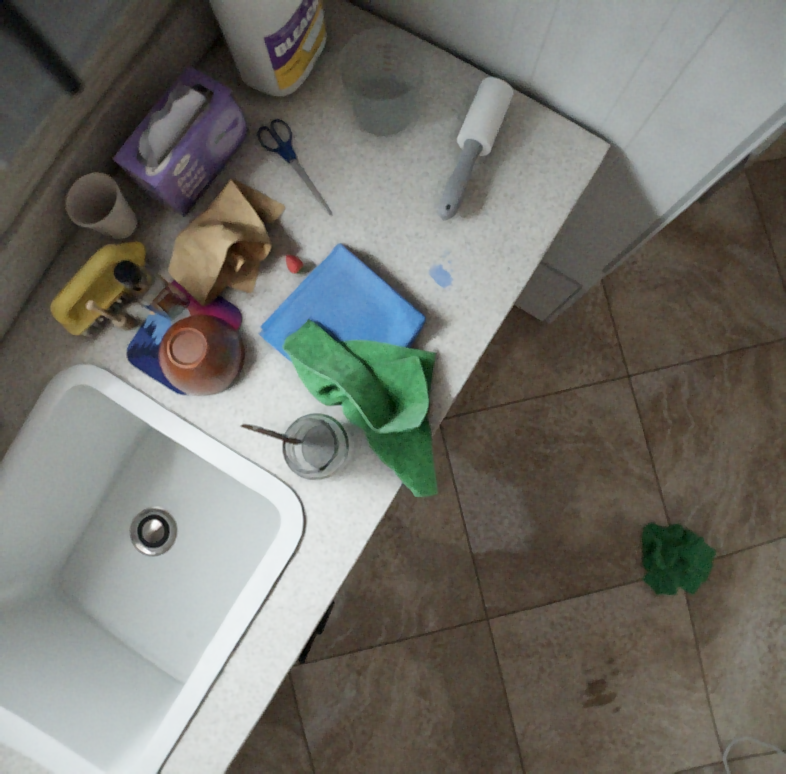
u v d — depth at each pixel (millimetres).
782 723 1623
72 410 828
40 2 282
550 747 1610
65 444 858
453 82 847
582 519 1681
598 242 1144
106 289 770
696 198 860
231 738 743
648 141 807
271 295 809
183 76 732
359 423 752
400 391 775
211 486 1063
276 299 808
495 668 1633
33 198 717
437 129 838
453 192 790
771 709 1626
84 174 766
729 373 1733
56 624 950
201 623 1036
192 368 737
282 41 726
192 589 1042
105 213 807
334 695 1620
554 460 1699
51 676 830
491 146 803
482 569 1663
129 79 737
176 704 741
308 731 1608
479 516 1679
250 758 1597
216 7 671
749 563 1672
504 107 801
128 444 1050
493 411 1712
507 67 832
